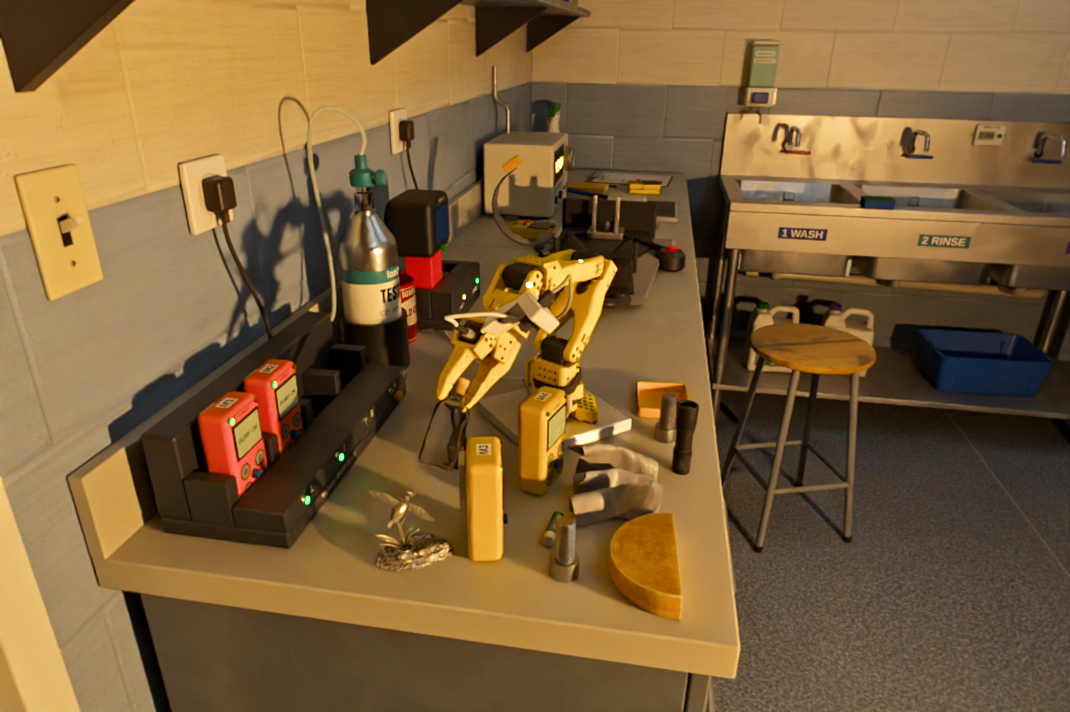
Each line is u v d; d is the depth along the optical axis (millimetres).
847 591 1995
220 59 905
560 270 843
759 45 2721
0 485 627
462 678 757
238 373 876
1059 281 2450
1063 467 2597
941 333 2916
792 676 1725
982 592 1999
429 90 1714
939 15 2650
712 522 822
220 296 947
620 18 2836
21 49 605
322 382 997
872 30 2707
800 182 2838
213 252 924
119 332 770
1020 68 2673
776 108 2869
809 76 2803
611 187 2689
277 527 757
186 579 741
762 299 3186
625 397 1107
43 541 693
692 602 704
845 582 2029
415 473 907
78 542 738
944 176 2844
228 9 913
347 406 968
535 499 859
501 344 796
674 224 2158
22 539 669
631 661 681
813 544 2181
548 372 925
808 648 1806
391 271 1118
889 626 1877
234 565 745
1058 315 2914
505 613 688
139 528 799
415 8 1306
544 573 740
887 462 2614
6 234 629
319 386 1001
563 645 688
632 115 2972
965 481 2506
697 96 2901
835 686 1700
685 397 1095
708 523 820
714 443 984
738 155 2945
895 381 2819
